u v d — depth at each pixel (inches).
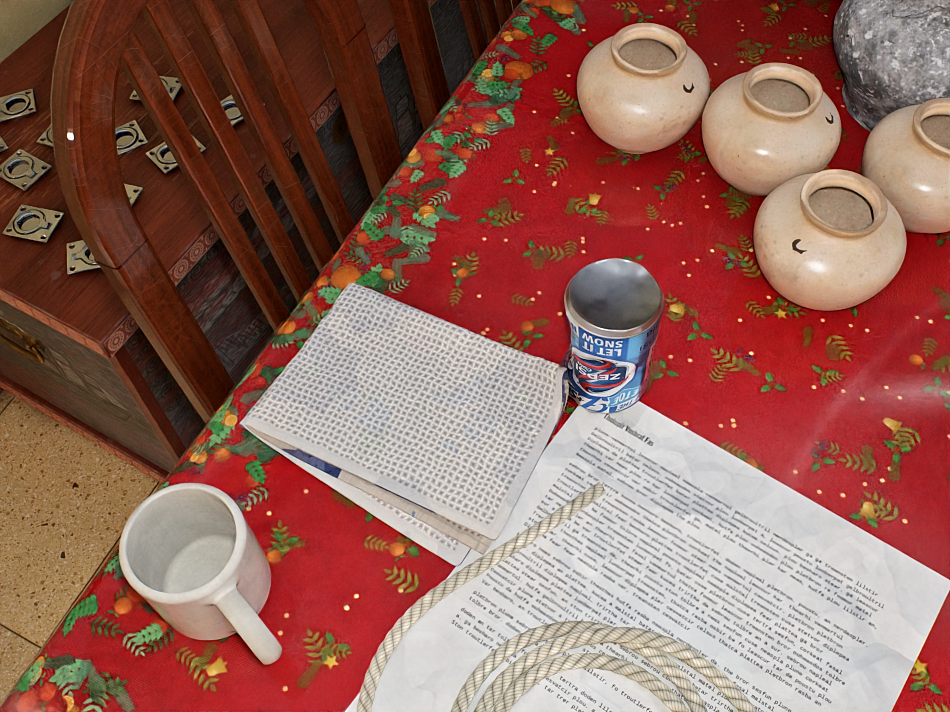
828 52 38.64
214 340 52.13
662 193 34.76
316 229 35.55
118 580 27.41
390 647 25.82
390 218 34.43
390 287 32.82
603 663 25.42
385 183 38.70
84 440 64.10
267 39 30.87
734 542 27.53
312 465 28.94
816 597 26.58
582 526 27.93
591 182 35.14
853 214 31.95
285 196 33.96
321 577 27.36
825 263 28.90
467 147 36.17
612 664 25.37
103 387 50.57
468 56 65.42
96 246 27.94
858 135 36.09
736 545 27.48
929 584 26.66
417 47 41.19
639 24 33.71
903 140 31.21
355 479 28.61
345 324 31.49
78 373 51.12
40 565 59.39
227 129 30.62
